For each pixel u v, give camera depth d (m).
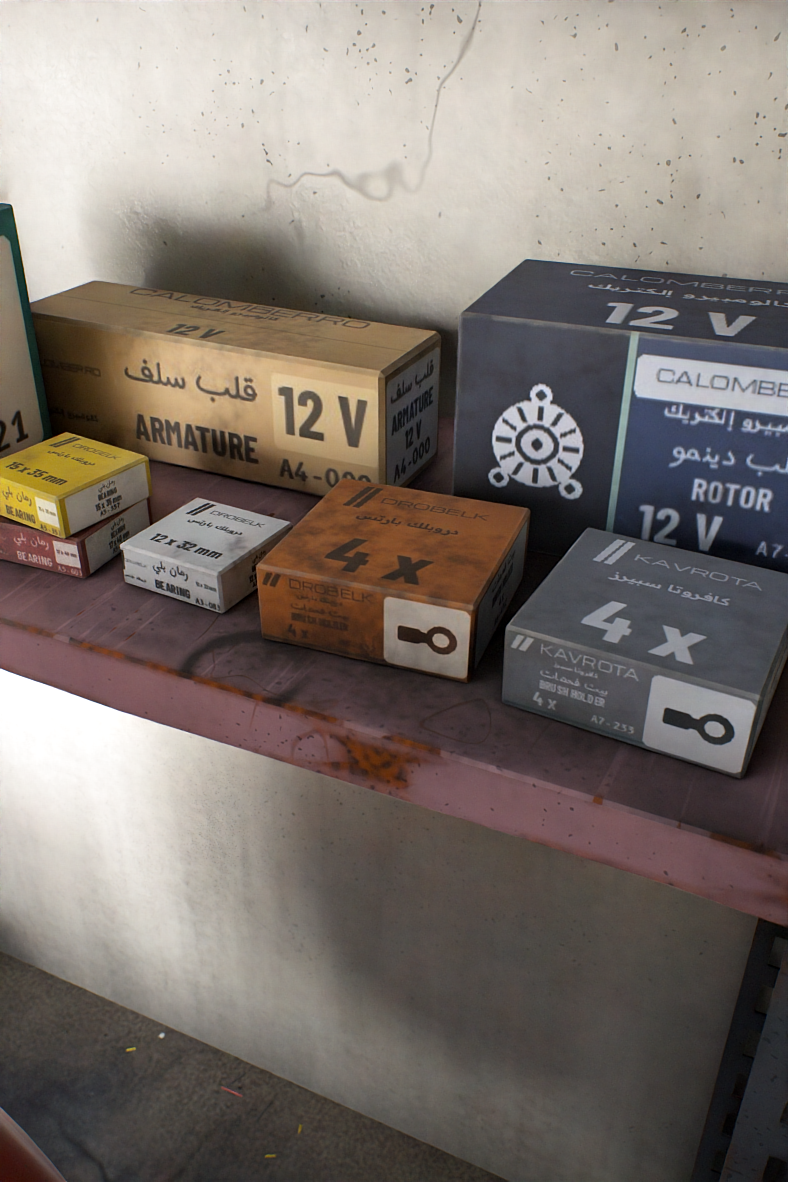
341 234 0.637
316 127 0.612
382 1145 1.057
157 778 0.970
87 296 0.594
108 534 0.475
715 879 0.341
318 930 0.973
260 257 0.668
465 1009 0.934
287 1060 1.101
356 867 0.908
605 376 0.440
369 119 0.597
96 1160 1.043
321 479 0.533
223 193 0.658
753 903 0.339
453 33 0.556
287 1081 1.116
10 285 0.524
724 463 0.439
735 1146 0.391
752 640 0.365
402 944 0.930
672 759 0.364
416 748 0.370
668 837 0.341
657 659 0.355
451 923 0.889
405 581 0.398
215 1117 1.082
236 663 0.412
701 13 0.504
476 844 0.832
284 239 0.655
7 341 0.530
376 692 0.396
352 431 0.512
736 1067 0.799
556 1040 0.901
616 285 0.491
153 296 0.596
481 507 0.454
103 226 0.709
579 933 0.829
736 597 0.390
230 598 0.443
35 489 0.451
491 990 0.907
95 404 0.575
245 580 0.450
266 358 0.513
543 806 0.357
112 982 1.182
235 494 0.545
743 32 0.500
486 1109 0.990
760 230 0.537
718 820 0.338
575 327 0.435
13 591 0.458
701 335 0.424
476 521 0.442
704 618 0.377
